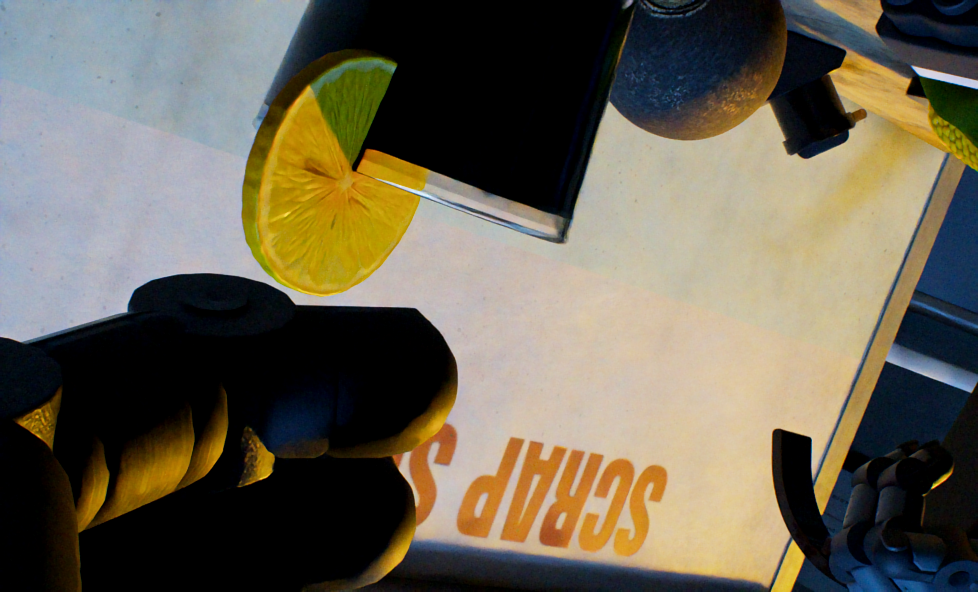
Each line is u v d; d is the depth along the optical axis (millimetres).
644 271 870
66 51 608
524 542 879
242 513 140
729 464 982
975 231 2748
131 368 117
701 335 921
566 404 864
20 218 618
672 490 952
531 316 823
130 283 660
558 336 842
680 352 914
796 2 667
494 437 835
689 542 981
